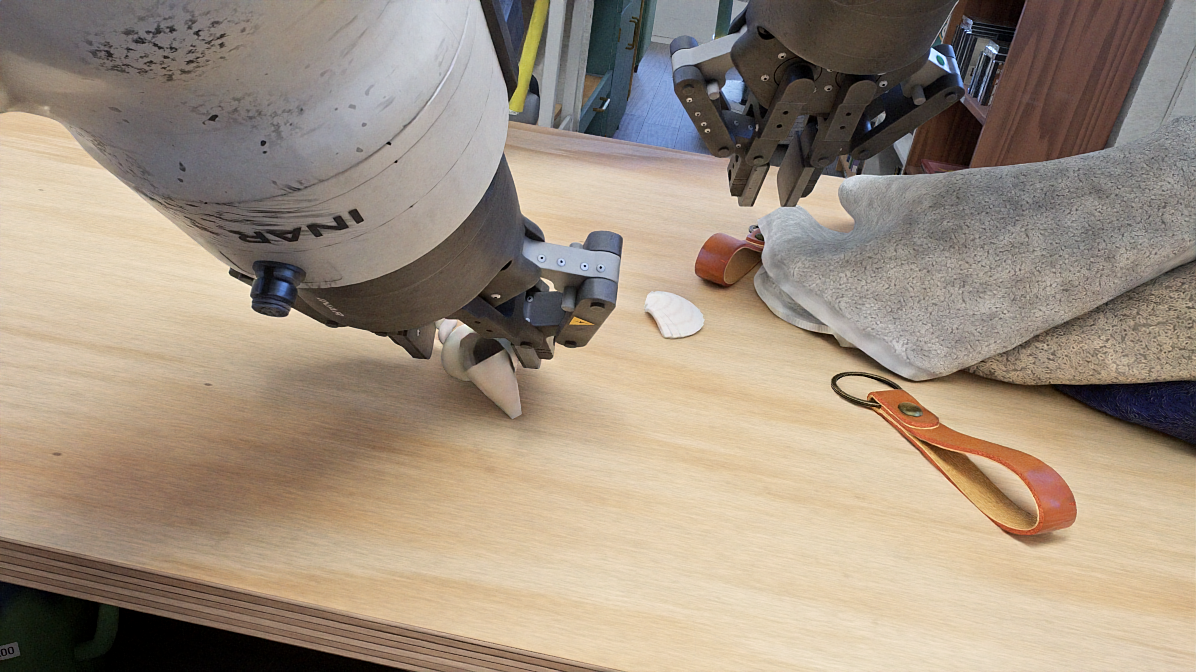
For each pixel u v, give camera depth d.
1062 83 2.063
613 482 0.345
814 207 0.657
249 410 0.356
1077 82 2.057
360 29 0.150
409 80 0.165
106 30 0.121
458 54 0.176
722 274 0.497
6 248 0.446
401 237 0.200
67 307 0.405
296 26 0.137
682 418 0.391
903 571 0.322
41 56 0.126
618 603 0.291
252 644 0.701
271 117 0.153
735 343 0.457
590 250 0.297
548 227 0.559
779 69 0.374
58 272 0.432
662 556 0.313
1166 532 0.363
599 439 0.369
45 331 0.386
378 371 0.392
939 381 0.450
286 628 0.282
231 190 0.165
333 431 0.351
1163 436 0.431
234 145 0.156
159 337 0.393
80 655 0.627
